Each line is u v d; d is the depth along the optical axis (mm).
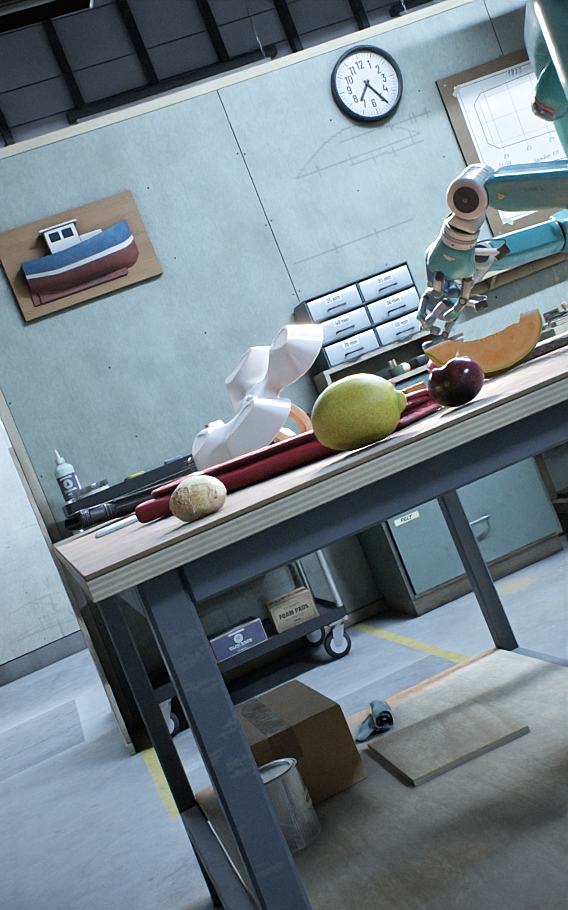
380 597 4575
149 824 3073
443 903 1482
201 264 4488
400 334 4465
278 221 4570
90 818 3369
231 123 4549
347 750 2041
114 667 4321
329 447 1129
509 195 1719
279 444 1303
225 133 4542
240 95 4564
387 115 4676
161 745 2341
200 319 4474
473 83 4779
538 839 1550
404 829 1759
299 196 4596
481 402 1101
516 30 4853
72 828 3347
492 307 4759
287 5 7890
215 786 992
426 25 4762
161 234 4459
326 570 4035
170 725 3898
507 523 4267
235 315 4507
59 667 6876
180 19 7713
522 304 4790
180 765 2347
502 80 4809
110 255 4335
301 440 1283
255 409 1783
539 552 4343
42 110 7469
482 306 2262
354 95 4660
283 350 1840
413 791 1896
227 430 1916
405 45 4736
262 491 1107
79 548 1563
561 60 1825
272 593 4475
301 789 1876
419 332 4482
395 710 2382
